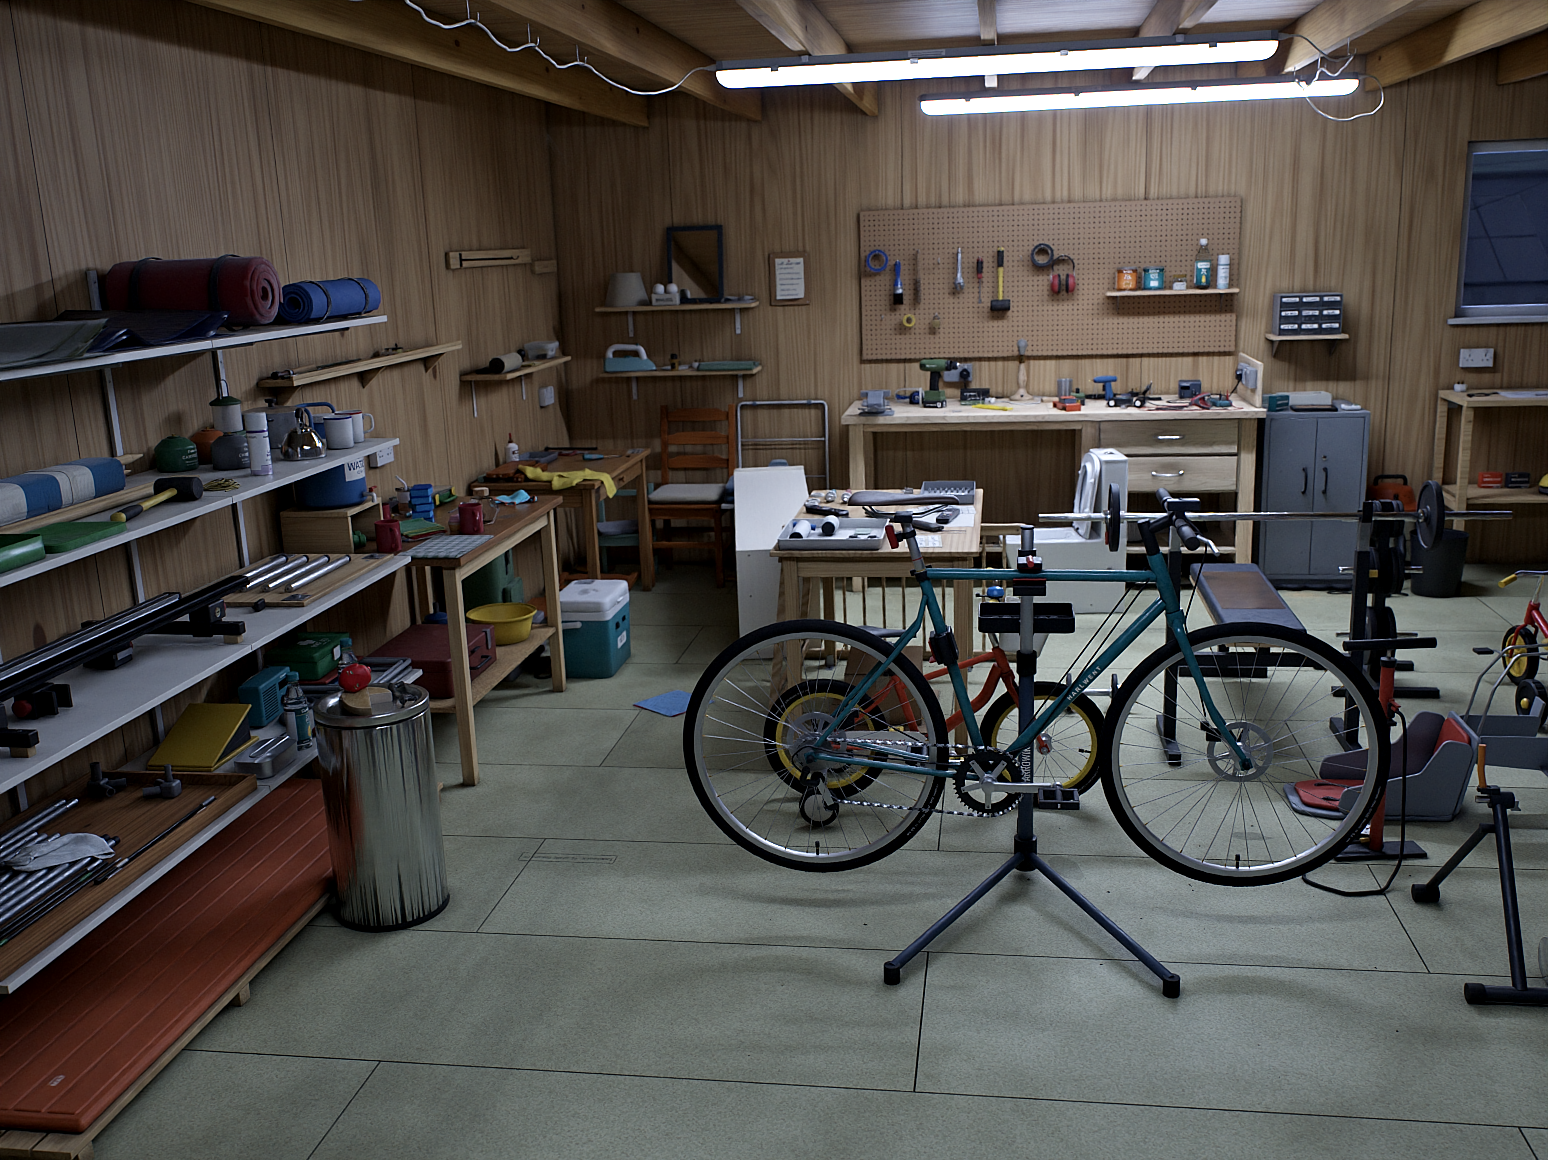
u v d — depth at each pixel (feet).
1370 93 22.289
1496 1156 8.886
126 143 12.622
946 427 22.502
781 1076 10.007
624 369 24.299
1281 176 22.777
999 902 12.466
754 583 19.491
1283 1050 10.098
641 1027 10.694
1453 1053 9.988
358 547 15.584
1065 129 23.100
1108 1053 10.140
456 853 13.881
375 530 15.267
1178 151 22.921
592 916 12.483
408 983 11.459
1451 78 22.065
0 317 11.034
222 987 10.997
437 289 19.607
